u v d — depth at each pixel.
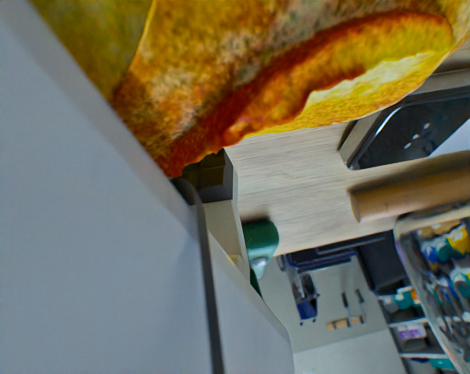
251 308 0.078
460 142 0.200
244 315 0.072
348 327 4.078
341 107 0.095
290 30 0.063
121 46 0.060
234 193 0.114
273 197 0.250
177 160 0.084
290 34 0.064
